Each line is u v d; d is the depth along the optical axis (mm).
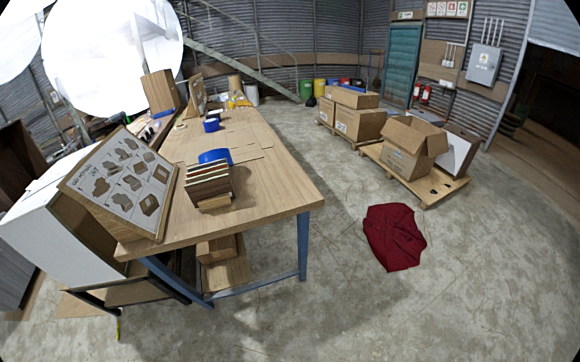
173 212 582
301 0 3377
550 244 834
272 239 1384
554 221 995
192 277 1138
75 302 828
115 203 402
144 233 443
